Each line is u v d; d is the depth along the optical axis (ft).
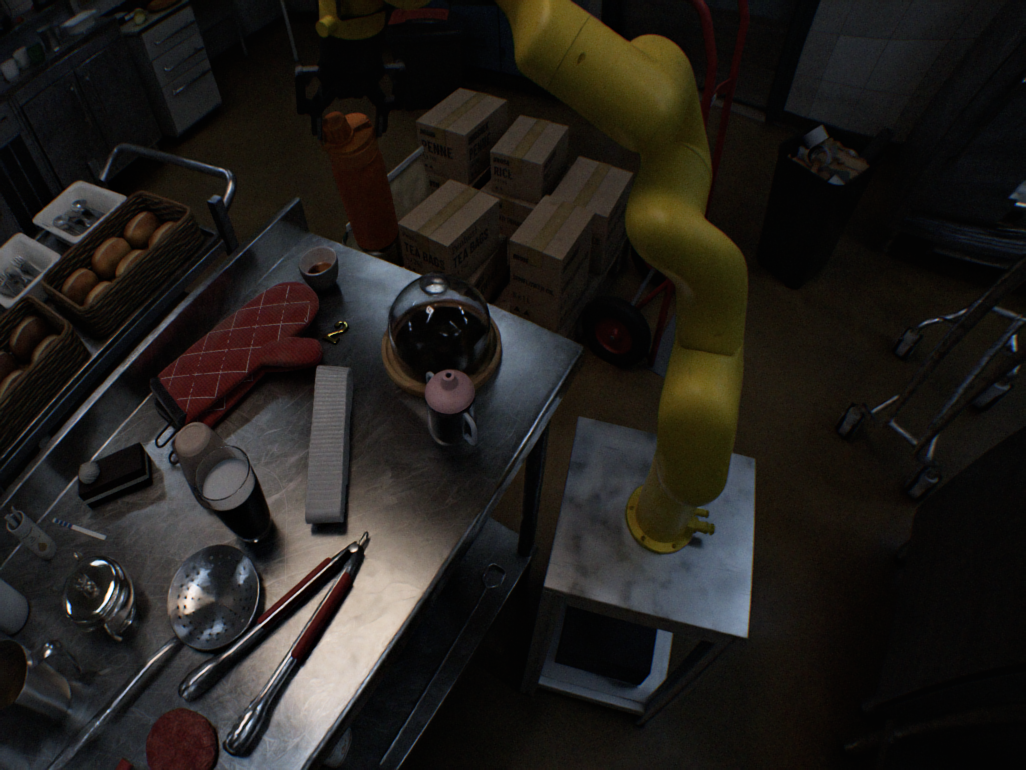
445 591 4.803
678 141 1.857
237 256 3.593
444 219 5.842
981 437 5.136
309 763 2.261
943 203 5.763
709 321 1.938
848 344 6.093
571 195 6.319
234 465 2.612
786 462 5.509
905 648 3.663
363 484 2.890
